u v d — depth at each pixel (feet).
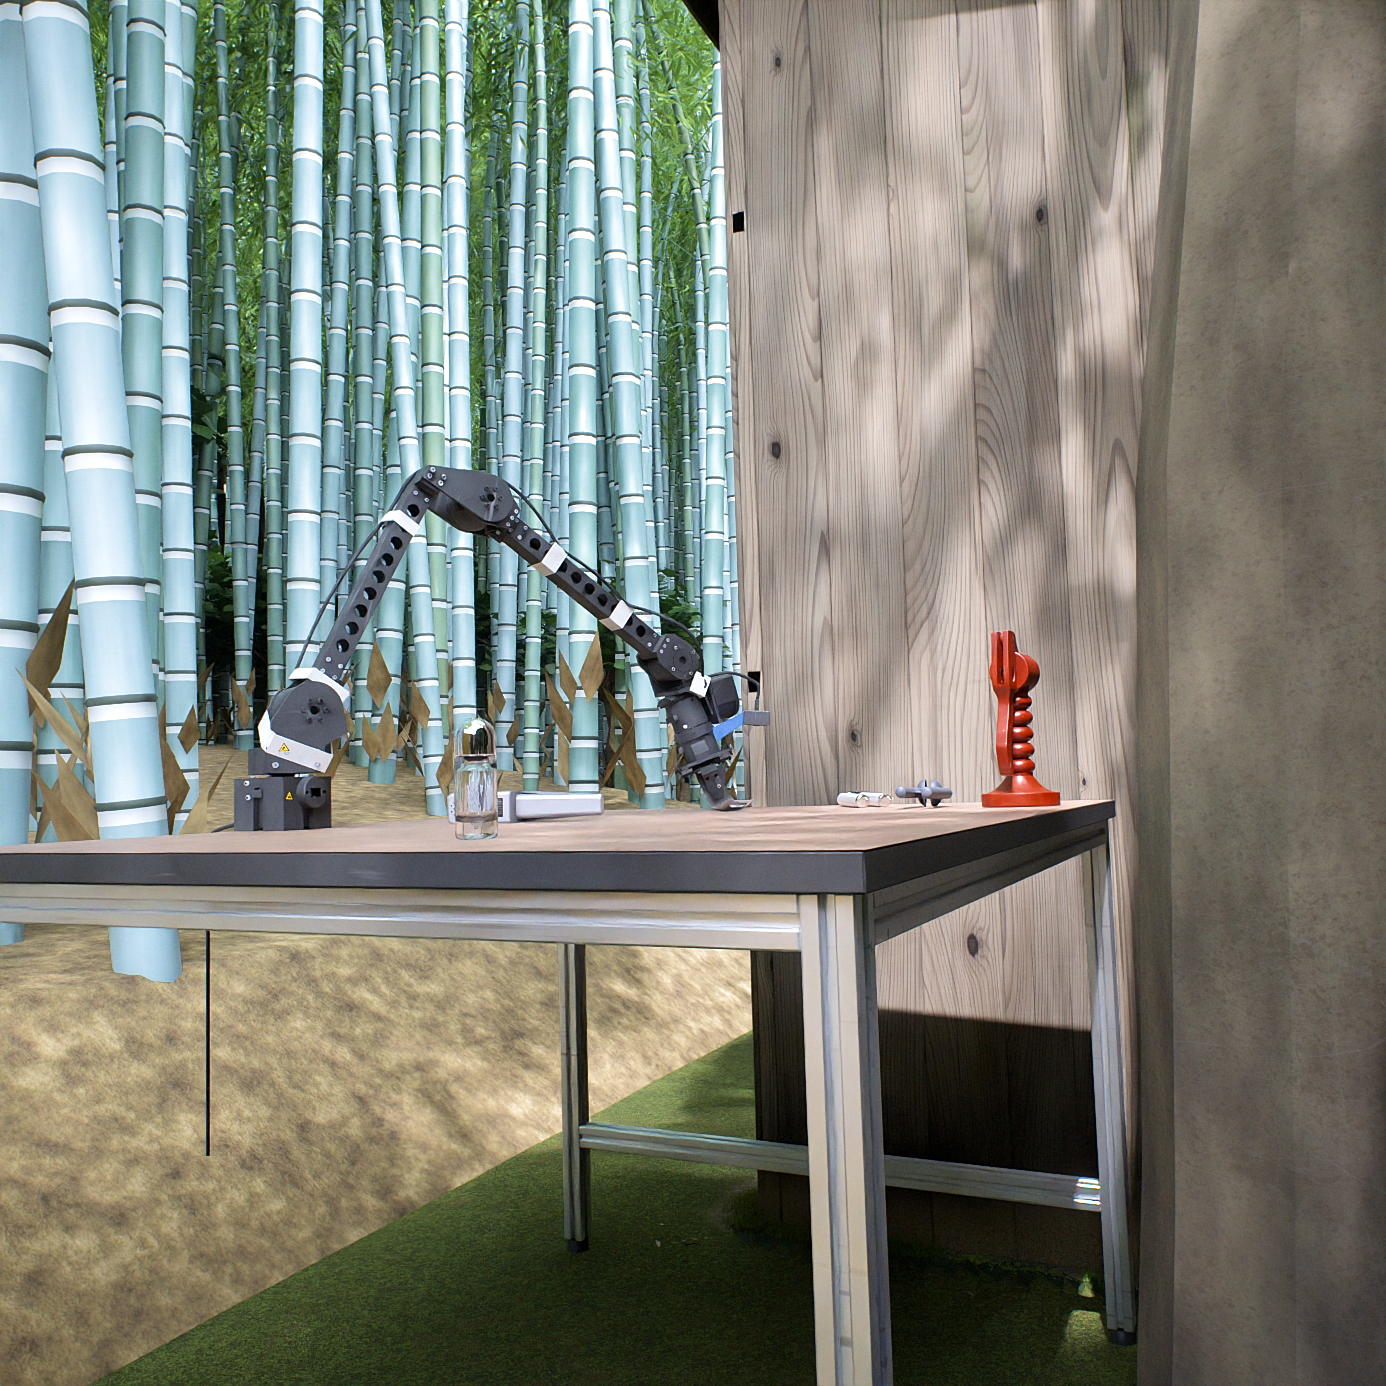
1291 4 3.488
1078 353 6.638
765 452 7.404
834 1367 2.275
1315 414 3.250
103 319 8.274
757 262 7.500
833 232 7.296
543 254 24.484
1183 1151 3.677
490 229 38.583
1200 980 3.592
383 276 28.071
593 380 20.989
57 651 9.136
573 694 20.248
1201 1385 3.542
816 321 7.310
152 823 8.258
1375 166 3.296
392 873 2.772
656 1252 6.814
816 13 7.426
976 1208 6.614
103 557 8.173
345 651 5.201
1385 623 3.192
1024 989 6.572
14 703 8.951
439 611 20.386
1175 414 3.609
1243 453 3.378
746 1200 7.415
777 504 7.351
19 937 8.967
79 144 8.242
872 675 7.036
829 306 7.280
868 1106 2.305
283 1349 5.749
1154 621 3.786
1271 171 3.451
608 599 5.898
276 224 30.598
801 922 2.354
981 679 6.765
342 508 36.661
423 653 19.241
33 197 9.206
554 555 5.724
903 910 2.641
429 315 20.794
